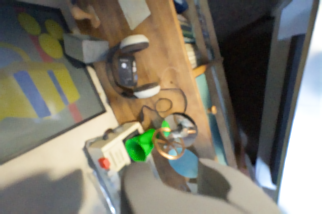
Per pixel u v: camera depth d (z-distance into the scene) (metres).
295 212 0.363
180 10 0.572
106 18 0.429
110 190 0.454
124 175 0.102
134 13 0.371
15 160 0.348
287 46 0.599
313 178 0.315
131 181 0.091
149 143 0.426
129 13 0.379
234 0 0.797
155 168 0.553
